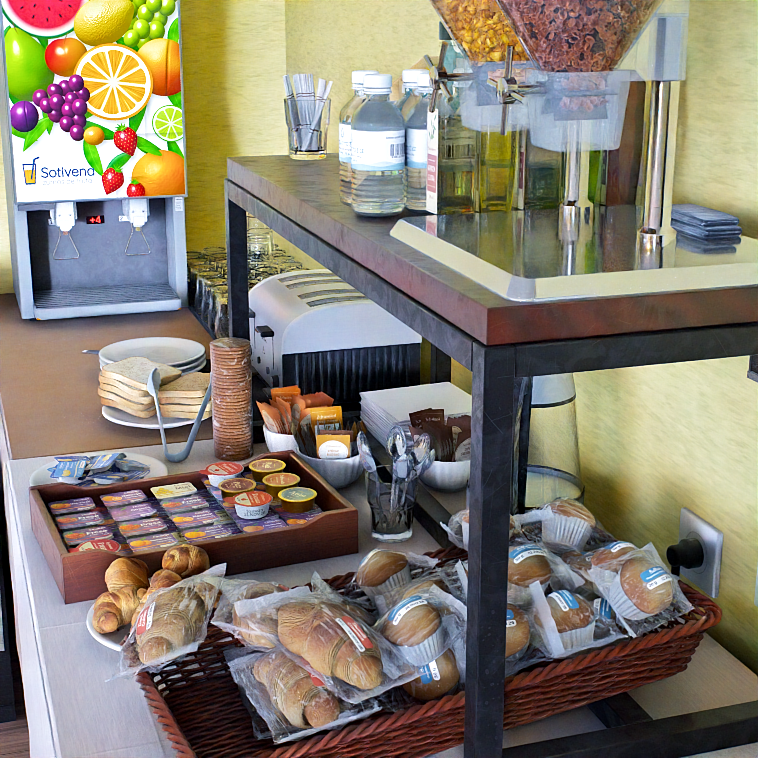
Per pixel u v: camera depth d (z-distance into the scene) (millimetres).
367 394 2124
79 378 2472
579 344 1103
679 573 1569
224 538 1640
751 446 1456
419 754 1229
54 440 2138
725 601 1536
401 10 2407
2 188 3098
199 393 2147
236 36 3172
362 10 2623
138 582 1529
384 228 1421
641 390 1681
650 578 1281
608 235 1286
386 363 2287
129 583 1516
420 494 1835
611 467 1779
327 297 2292
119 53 2721
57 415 2261
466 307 1118
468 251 1208
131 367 2253
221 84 3193
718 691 1384
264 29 3189
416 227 1327
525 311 1085
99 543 1629
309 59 3023
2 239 3130
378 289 1332
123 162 2784
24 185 2733
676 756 1261
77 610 1559
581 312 1102
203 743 1269
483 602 1143
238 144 3246
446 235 1284
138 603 1473
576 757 1223
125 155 2781
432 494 1915
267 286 2439
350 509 1698
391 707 1309
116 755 1267
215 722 1308
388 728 1180
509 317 1082
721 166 1464
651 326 1128
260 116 3244
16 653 2992
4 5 2626
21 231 2807
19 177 2726
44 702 1395
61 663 1438
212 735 1281
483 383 1086
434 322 1185
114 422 2226
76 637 1495
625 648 1268
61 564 1564
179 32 2748
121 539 1695
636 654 1289
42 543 1703
